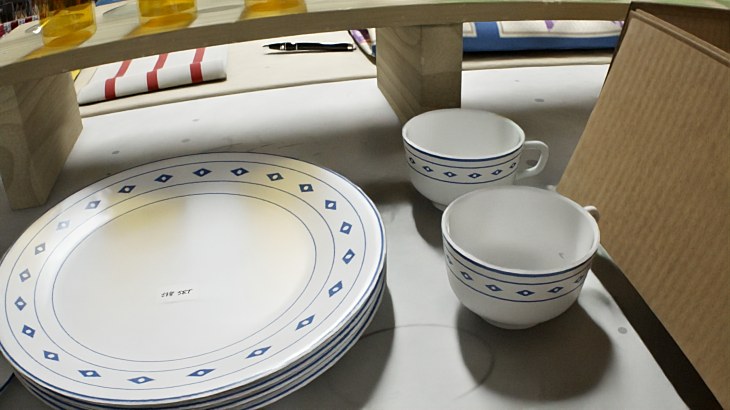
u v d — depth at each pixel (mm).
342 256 360
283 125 614
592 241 330
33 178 474
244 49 871
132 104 700
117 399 251
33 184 477
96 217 411
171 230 401
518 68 759
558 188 430
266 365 274
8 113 438
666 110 330
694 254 292
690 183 303
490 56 804
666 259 312
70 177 536
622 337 336
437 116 484
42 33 496
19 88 443
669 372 307
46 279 349
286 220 408
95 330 313
